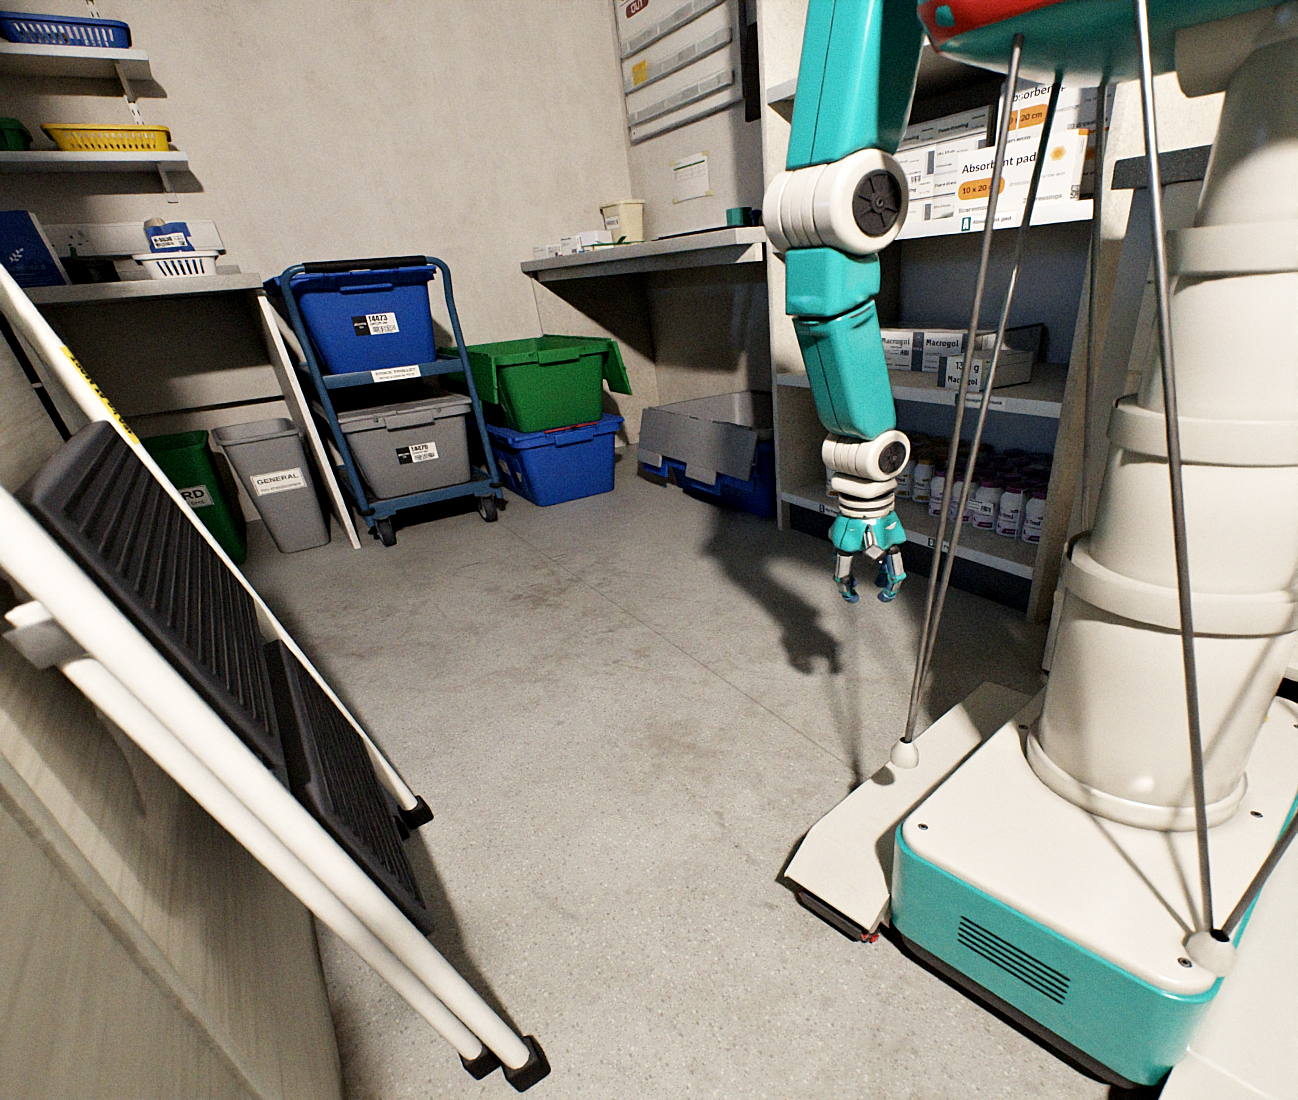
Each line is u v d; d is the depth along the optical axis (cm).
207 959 45.5
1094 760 61.7
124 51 171.4
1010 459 160.4
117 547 41.1
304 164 215.2
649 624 148.2
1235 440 45.3
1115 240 103.0
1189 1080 52.0
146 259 168.2
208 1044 41.3
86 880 34.4
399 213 232.7
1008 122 43.9
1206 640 51.7
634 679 128.5
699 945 76.7
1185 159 75.8
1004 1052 64.0
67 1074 26.7
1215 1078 51.3
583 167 256.5
